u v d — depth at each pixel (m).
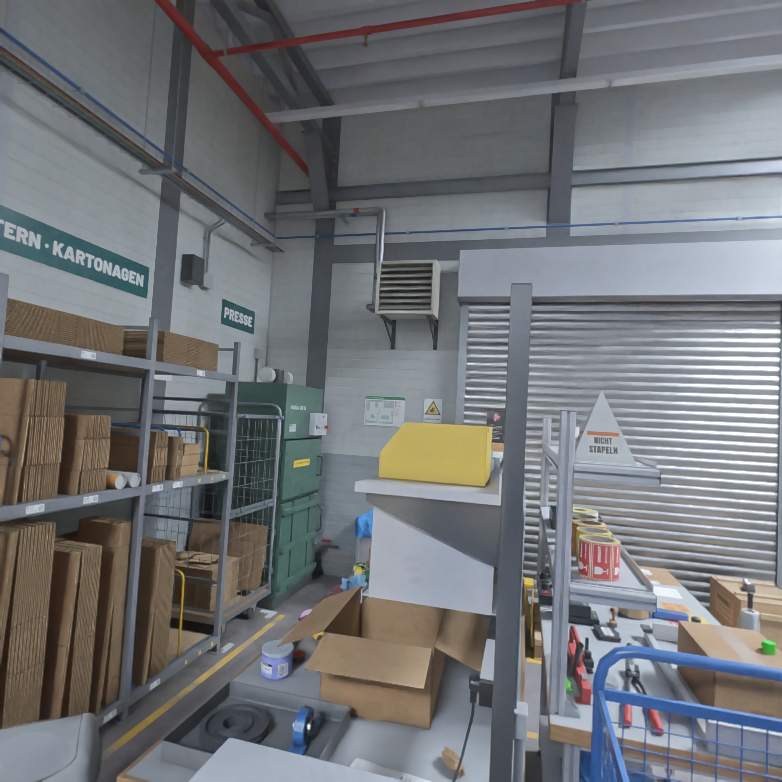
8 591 2.011
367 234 5.279
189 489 4.384
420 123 5.278
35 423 2.121
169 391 4.087
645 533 4.410
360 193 5.396
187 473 3.168
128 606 2.666
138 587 2.862
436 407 5.048
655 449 4.431
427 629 1.725
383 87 5.308
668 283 4.281
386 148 5.360
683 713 1.155
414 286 4.728
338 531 5.240
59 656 2.282
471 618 1.614
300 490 4.618
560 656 1.352
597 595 1.337
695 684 1.441
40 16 2.905
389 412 5.170
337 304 5.396
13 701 2.078
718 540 4.264
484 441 1.047
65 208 3.111
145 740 2.502
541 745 2.307
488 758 1.219
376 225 5.183
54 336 2.313
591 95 4.850
